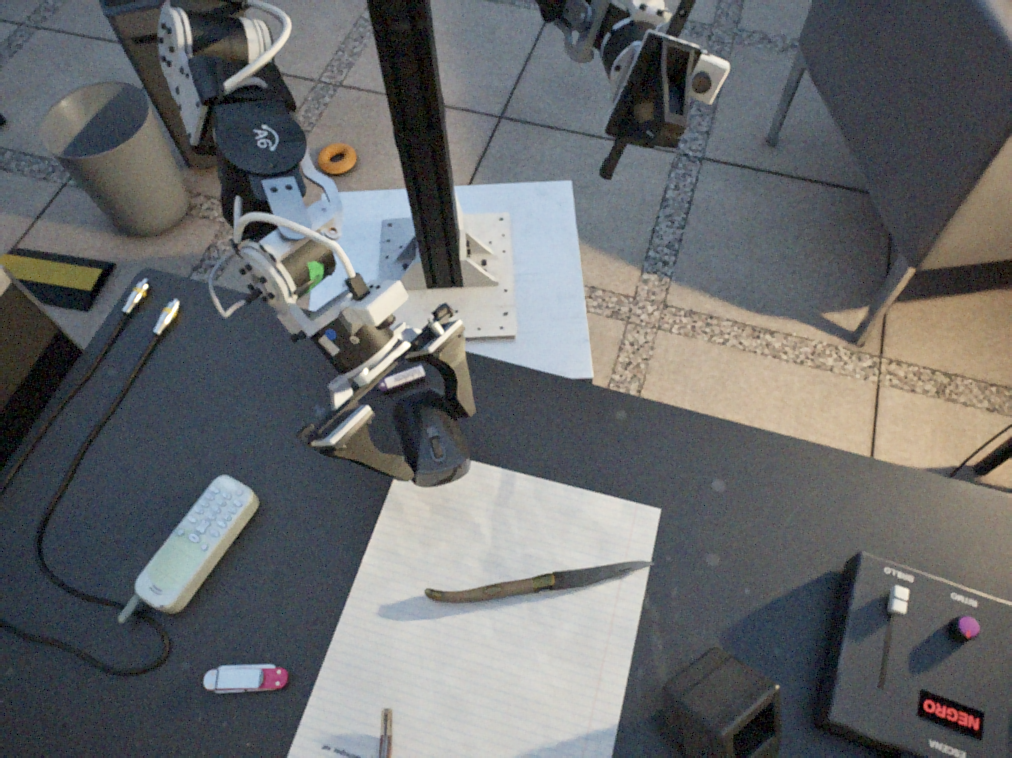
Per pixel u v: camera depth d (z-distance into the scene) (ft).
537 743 2.015
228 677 2.089
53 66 7.369
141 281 2.839
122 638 2.185
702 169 6.413
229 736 2.047
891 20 4.434
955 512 2.300
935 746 1.866
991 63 3.681
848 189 6.280
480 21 7.502
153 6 5.186
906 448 5.084
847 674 1.958
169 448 2.487
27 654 2.169
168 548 2.236
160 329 2.688
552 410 2.516
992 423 5.156
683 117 1.786
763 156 6.467
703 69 2.126
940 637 1.996
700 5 7.533
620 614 2.177
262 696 2.096
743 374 5.408
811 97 6.818
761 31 7.299
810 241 5.994
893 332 5.546
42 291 5.897
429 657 2.133
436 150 3.107
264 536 2.327
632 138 1.917
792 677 2.080
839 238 6.001
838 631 2.063
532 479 2.393
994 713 1.899
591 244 6.040
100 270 5.927
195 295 2.798
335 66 7.230
